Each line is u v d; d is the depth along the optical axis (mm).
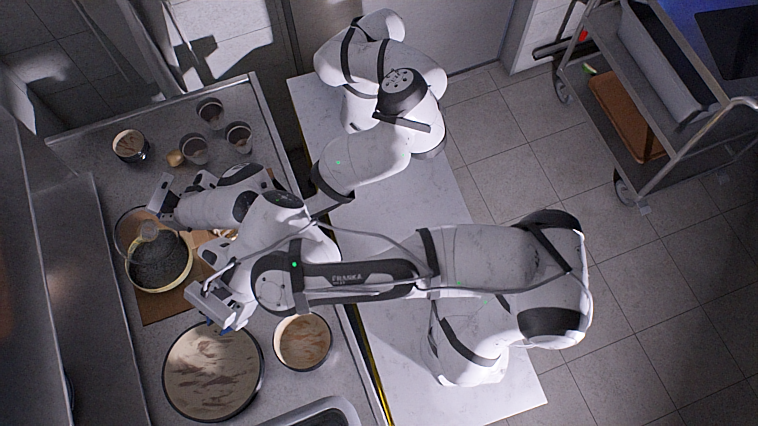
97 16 1586
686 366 2260
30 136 1346
